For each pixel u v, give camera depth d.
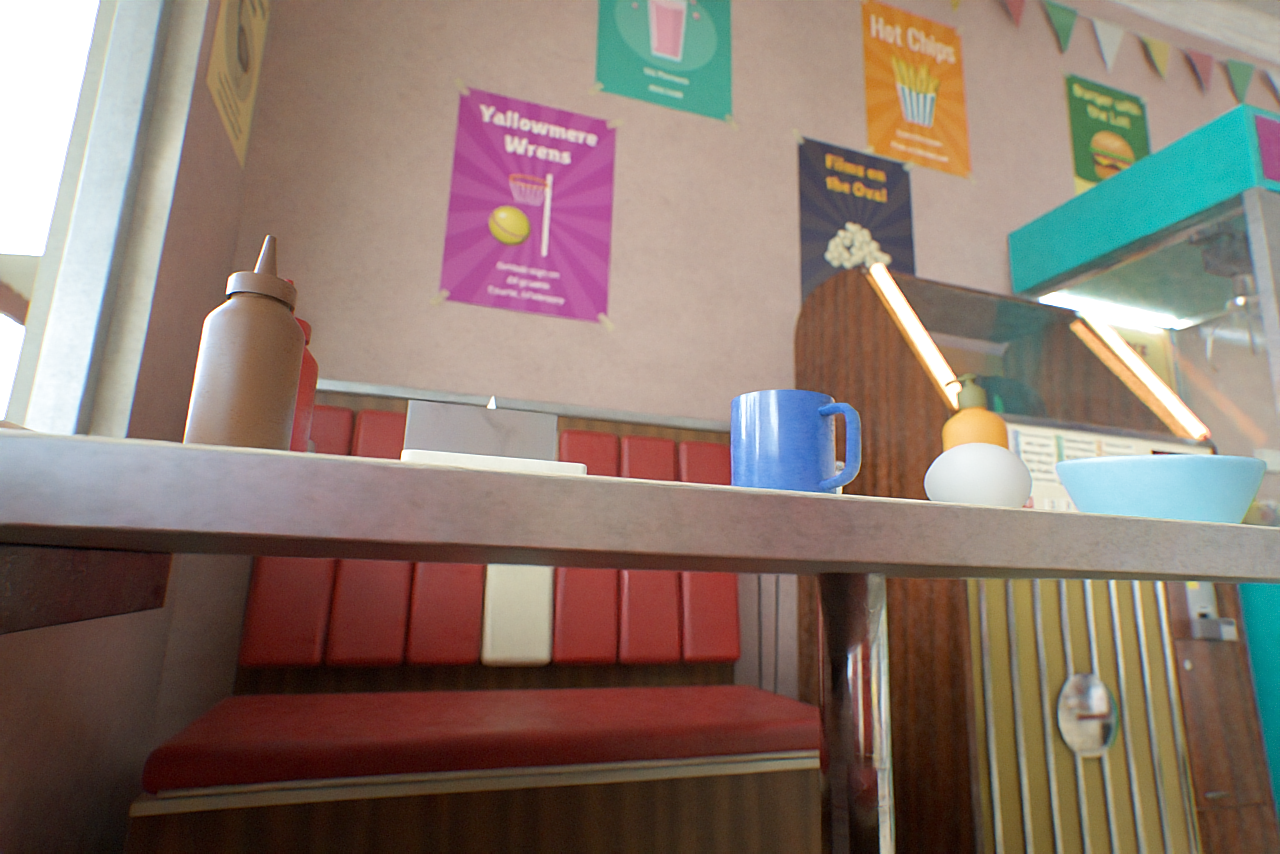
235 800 0.889
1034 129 2.511
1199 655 1.442
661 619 1.571
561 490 0.323
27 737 0.882
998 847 1.192
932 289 1.794
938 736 1.286
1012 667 1.276
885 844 0.692
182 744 0.894
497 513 0.312
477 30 1.843
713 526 0.345
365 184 1.665
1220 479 0.545
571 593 1.522
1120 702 1.349
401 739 0.969
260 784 0.897
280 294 0.494
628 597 1.563
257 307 0.478
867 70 2.287
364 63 1.721
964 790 1.216
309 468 0.290
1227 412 2.564
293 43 1.672
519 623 1.466
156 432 1.189
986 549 0.399
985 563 0.397
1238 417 2.579
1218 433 2.525
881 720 0.717
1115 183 1.957
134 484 0.268
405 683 1.429
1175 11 2.885
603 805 1.056
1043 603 1.337
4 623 0.493
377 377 1.589
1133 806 1.309
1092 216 2.016
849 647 0.730
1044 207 2.449
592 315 1.791
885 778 0.707
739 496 0.353
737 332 1.930
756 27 2.166
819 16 2.265
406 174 1.703
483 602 1.472
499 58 1.848
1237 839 1.377
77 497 0.261
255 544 0.377
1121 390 1.793
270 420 0.470
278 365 0.478
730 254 1.971
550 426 0.609
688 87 2.033
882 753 0.710
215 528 0.274
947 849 1.240
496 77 1.835
